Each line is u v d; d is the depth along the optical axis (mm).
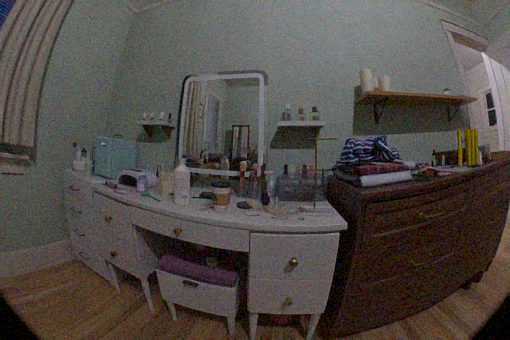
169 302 527
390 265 413
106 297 474
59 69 783
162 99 1227
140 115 1235
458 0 980
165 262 589
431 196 439
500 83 713
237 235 536
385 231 458
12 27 295
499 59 671
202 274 558
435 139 875
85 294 398
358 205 506
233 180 1044
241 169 897
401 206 460
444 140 857
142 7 1513
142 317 448
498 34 621
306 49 1136
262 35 1204
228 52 1216
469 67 2243
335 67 1083
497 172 342
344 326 365
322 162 989
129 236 586
